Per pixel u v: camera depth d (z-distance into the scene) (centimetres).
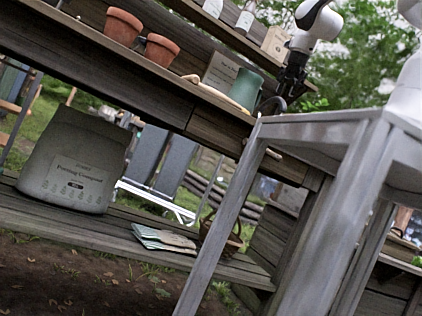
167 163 297.0
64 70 82.4
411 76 65.2
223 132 104.3
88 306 120.9
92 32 79.5
